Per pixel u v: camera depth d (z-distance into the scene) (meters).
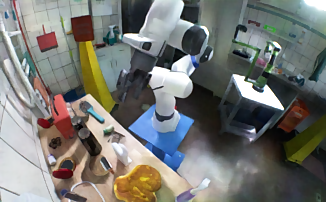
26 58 0.477
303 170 1.019
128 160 0.423
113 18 1.655
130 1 2.398
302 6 0.780
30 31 0.875
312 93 1.198
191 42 0.314
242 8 1.219
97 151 0.416
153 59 0.326
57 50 1.280
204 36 0.308
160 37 0.288
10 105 0.288
